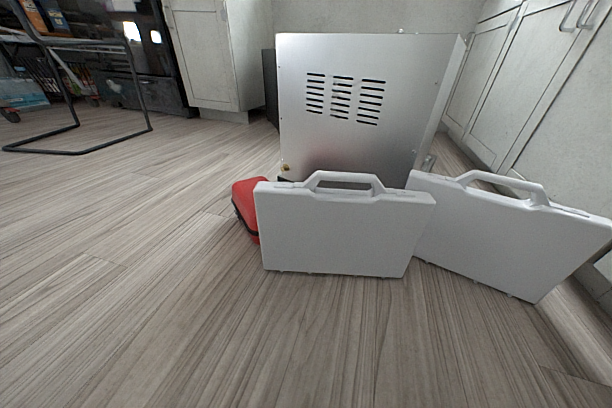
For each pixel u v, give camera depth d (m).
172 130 1.351
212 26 1.205
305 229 0.421
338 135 0.600
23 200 0.681
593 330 0.438
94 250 0.533
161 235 0.589
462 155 1.279
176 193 0.765
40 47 1.817
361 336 0.403
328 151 0.644
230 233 0.612
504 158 0.793
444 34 0.384
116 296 0.439
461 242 0.478
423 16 1.391
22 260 0.497
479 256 0.473
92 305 0.421
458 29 1.379
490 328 0.429
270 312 0.430
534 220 0.390
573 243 0.378
